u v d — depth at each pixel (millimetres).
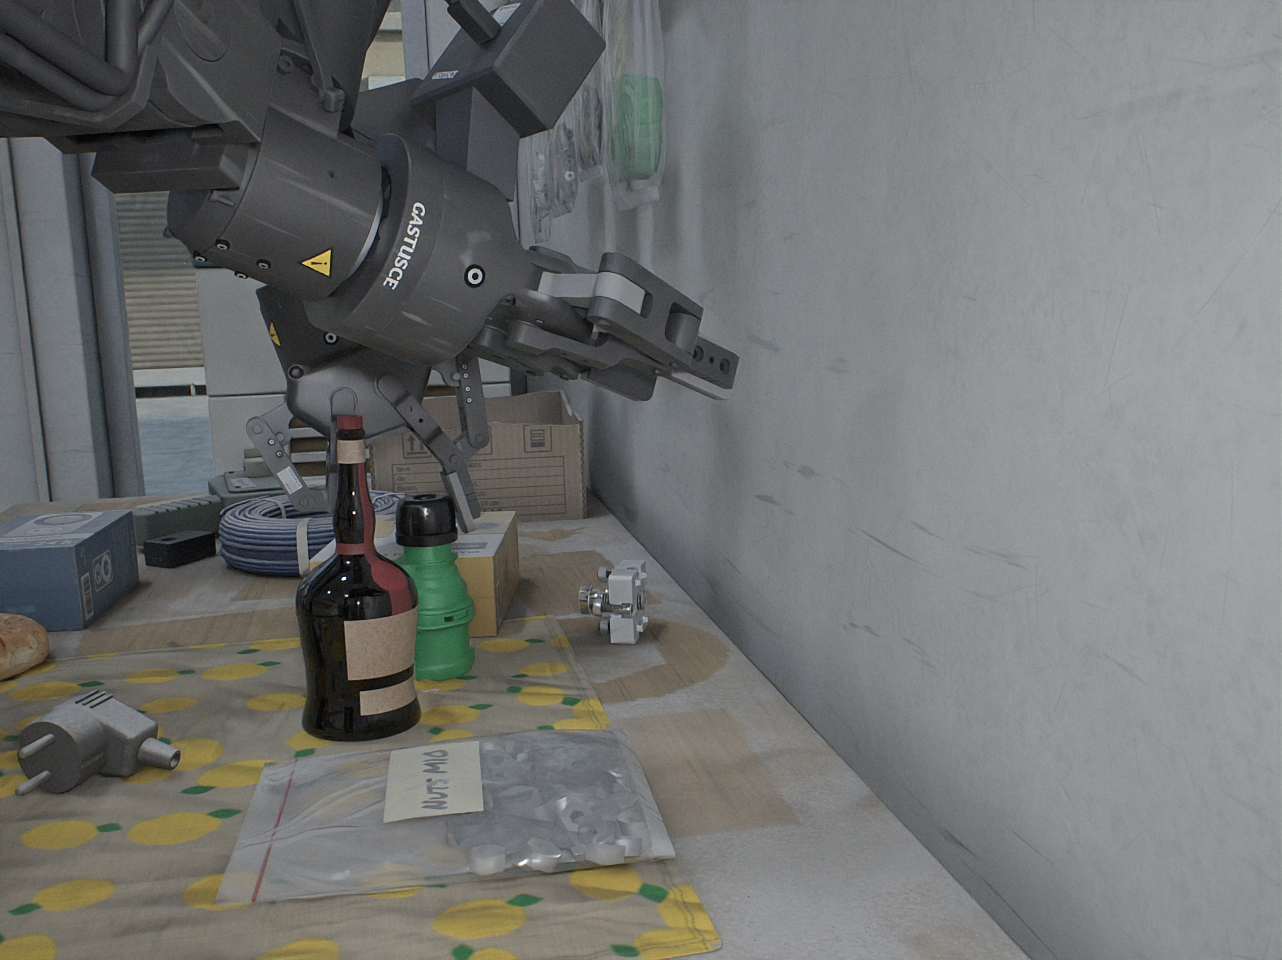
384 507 1016
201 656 766
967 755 498
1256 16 308
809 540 675
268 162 385
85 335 1928
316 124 404
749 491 785
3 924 451
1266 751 322
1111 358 380
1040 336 421
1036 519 432
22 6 270
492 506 1143
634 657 742
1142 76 356
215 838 516
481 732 626
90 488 1945
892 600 565
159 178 368
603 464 1341
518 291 438
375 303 416
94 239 1981
